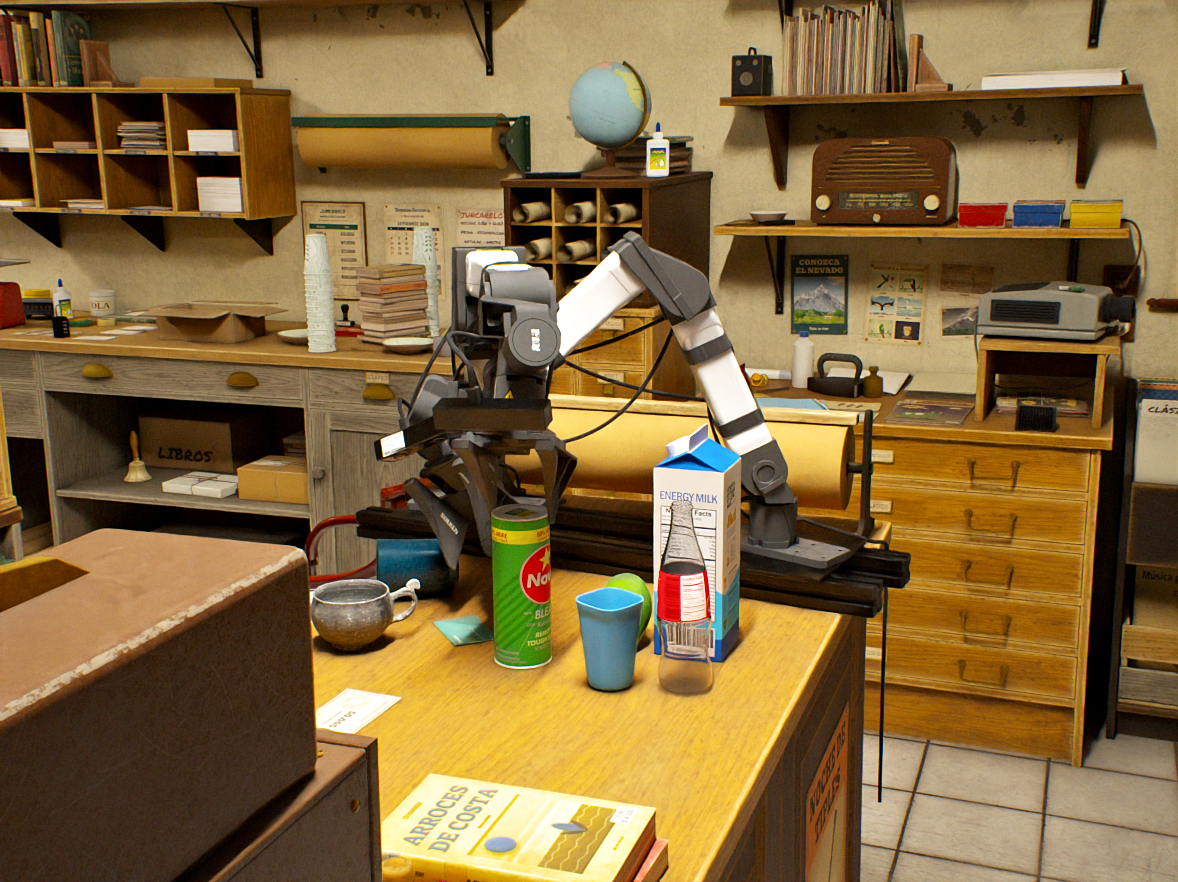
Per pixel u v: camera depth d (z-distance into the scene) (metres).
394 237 4.540
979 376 3.448
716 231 3.873
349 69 4.468
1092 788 3.393
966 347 4.012
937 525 3.479
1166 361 3.849
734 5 4.023
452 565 1.750
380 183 4.518
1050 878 3.003
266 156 4.457
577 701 1.521
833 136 4.008
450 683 1.573
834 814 2.000
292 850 0.618
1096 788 3.393
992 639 3.496
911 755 3.553
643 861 1.155
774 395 3.823
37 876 0.482
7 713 0.464
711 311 1.783
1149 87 3.720
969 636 3.514
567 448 2.153
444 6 4.316
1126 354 3.877
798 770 1.732
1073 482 3.349
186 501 4.321
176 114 4.438
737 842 1.418
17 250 5.050
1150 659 3.601
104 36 4.739
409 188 4.488
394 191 4.508
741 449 1.827
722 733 1.441
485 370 1.805
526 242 3.859
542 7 4.213
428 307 4.348
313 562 3.388
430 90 4.391
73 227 4.950
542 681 1.575
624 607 1.515
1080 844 3.140
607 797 1.309
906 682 3.595
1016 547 3.427
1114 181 3.794
